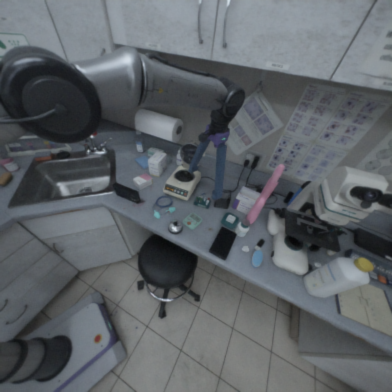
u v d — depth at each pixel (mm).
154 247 1044
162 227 813
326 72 422
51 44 717
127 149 1263
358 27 359
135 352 1158
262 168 1013
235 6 421
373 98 625
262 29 425
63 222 937
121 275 1493
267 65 464
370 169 769
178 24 496
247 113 837
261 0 395
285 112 779
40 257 1027
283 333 1293
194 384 1077
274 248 742
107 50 648
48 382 881
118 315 1293
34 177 1016
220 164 649
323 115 722
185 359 1153
